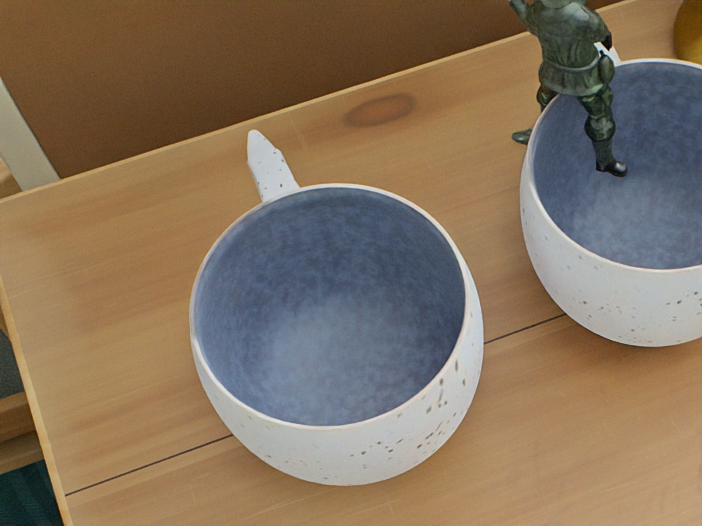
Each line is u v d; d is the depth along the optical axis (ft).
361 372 1.578
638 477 1.571
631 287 1.410
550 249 1.439
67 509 1.533
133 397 1.591
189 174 1.719
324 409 1.556
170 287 1.652
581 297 1.461
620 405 1.608
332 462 1.361
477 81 1.793
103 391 1.593
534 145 1.466
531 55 1.814
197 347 1.342
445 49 1.998
